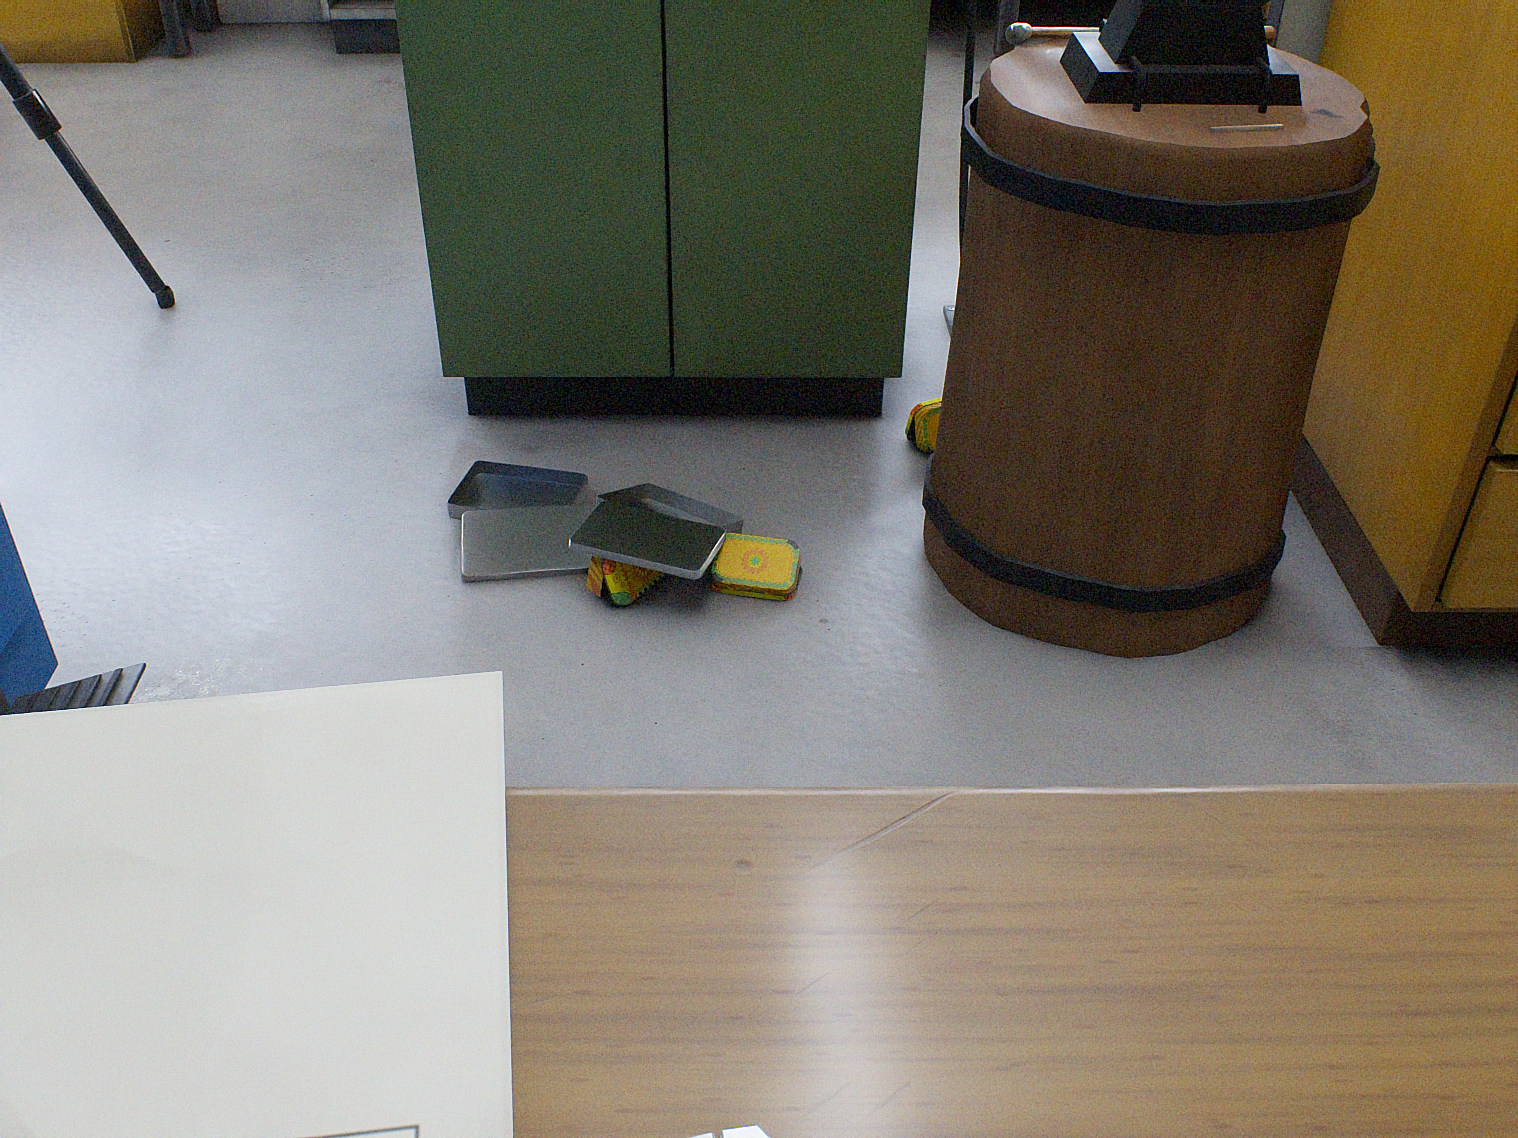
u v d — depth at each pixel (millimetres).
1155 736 1494
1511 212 1330
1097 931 156
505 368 1917
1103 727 1505
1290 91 1355
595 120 1719
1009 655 1599
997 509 1561
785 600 1675
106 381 2088
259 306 2286
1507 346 1345
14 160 2804
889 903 159
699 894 160
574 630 1629
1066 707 1530
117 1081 139
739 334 1891
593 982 151
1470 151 1405
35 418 2002
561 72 1685
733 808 171
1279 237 1321
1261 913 158
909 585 1701
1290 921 157
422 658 1588
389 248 2467
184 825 167
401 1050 143
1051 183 1327
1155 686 1558
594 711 1520
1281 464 1509
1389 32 1577
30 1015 145
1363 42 1644
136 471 1892
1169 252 1325
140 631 1622
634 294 1855
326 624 1635
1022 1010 148
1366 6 1634
